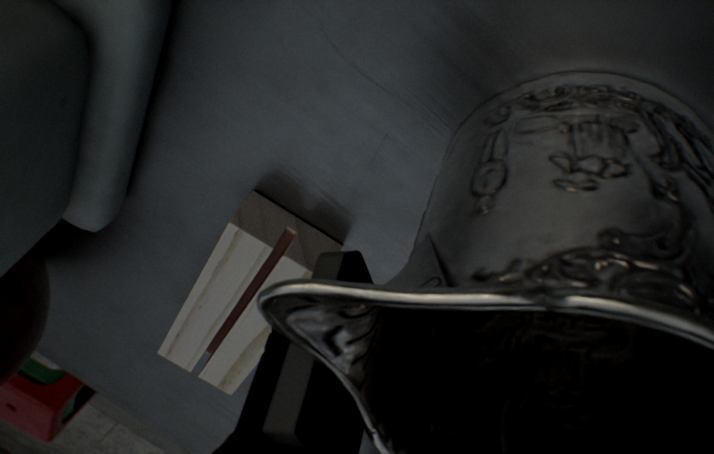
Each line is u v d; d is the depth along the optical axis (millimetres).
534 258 76
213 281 169
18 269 177
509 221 84
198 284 172
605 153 91
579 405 123
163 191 174
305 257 156
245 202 158
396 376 107
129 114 141
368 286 74
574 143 95
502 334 138
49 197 140
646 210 81
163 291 207
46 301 192
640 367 123
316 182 154
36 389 1429
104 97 135
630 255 74
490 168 98
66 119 126
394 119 134
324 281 74
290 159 151
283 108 142
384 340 95
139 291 211
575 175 87
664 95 110
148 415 275
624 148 93
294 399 85
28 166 121
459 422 117
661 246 76
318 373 87
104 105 137
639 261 73
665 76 111
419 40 121
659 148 94
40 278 188
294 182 156
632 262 73
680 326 64
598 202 82
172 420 271
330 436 88
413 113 132
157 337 228
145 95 142
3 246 130
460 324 133
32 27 110
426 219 109
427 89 127
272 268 165
